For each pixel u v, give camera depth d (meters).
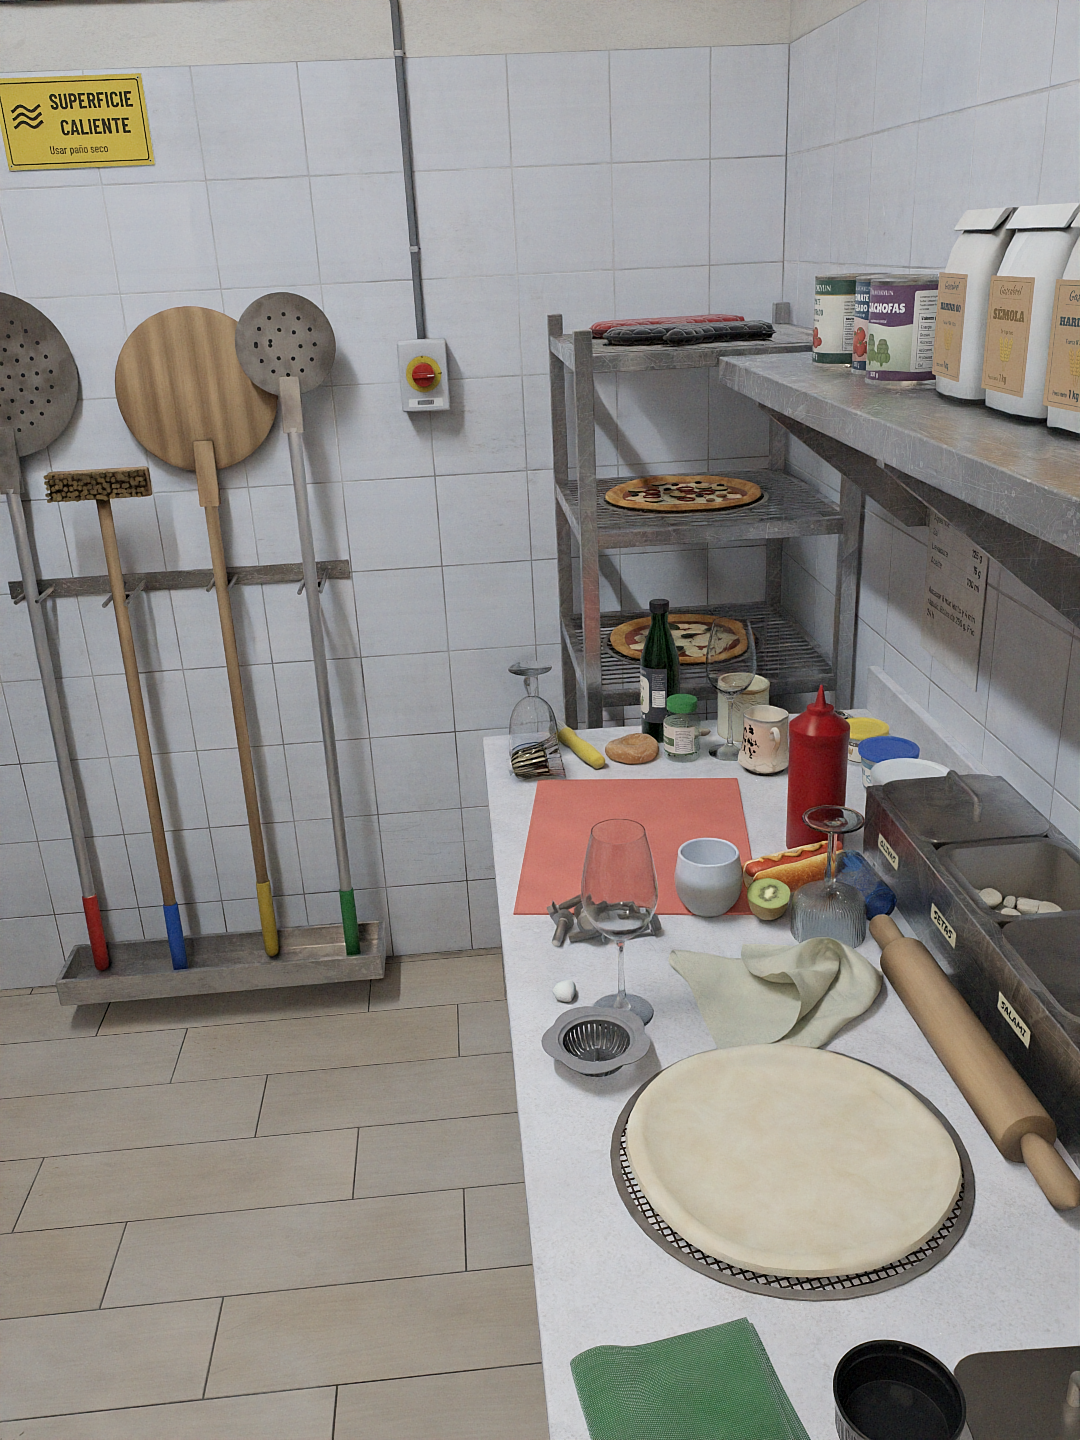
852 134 2.043
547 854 1.664
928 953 1.317
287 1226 2.215
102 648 2.680
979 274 1.201
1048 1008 1.119
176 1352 1.971
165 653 2.697
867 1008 1.292
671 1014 1.317
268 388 2.410
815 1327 0.934
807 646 2.424
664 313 2.520
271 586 2.662
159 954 2.869
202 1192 2.305
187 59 2.272
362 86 2.315
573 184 2.413
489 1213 2.223
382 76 2.312
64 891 2.893
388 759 2.840
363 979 2.773
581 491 2.055
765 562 2.742
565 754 1.994
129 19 2.240
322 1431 1.827
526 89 2.342
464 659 2.765
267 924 2.817
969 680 1.725
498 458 2.602
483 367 2.528
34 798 2.798
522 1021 1.317
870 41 1.931
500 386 2.546
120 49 2.257
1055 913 1.263
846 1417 0.819
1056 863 1.401
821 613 2.420
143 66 2.270
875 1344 0.874
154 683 2.721
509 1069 2.607
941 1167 1.066
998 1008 1.219
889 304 1.400
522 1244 2.151
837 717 1.575
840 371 1.590
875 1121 1.134
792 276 2.448
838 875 1.503
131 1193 2.311
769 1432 0.846
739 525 2.105
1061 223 1.060
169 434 2.480
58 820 2.824
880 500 1.822
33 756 2.759
